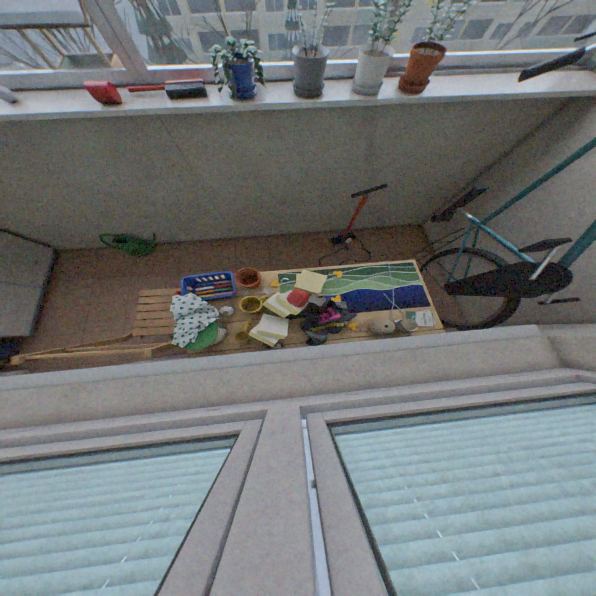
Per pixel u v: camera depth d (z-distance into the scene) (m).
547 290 0.686
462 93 0.698
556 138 0.881
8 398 0.539
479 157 1.082
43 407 0.533
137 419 0.495
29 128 0.741
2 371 1.326
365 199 1.184
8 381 0.562
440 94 0.694
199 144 0.863
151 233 1.520
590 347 0.531
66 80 0.658
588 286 0.854
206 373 0.567
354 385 0.562
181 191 1.123
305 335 0.713
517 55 0.727
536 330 0.633
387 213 1.554
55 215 1.221
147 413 0.531
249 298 0.687
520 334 0.627
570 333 0.618
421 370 0.578
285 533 0.181
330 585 0.160
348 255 1.667
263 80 0.629
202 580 0.165
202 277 0.730
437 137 0.938
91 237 1.497
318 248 1.687
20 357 0.594
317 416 0.451
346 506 0.220
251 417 0.479
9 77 0.638
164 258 1.633
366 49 0.622
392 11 0.577
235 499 0.244
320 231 1.741
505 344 0.607
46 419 0.523
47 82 0.658
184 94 0.654
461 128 0.904
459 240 1.431
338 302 0.740
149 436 0.432
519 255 0.794
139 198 1.146
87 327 1.433
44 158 0.859
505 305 0.873
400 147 0.973
